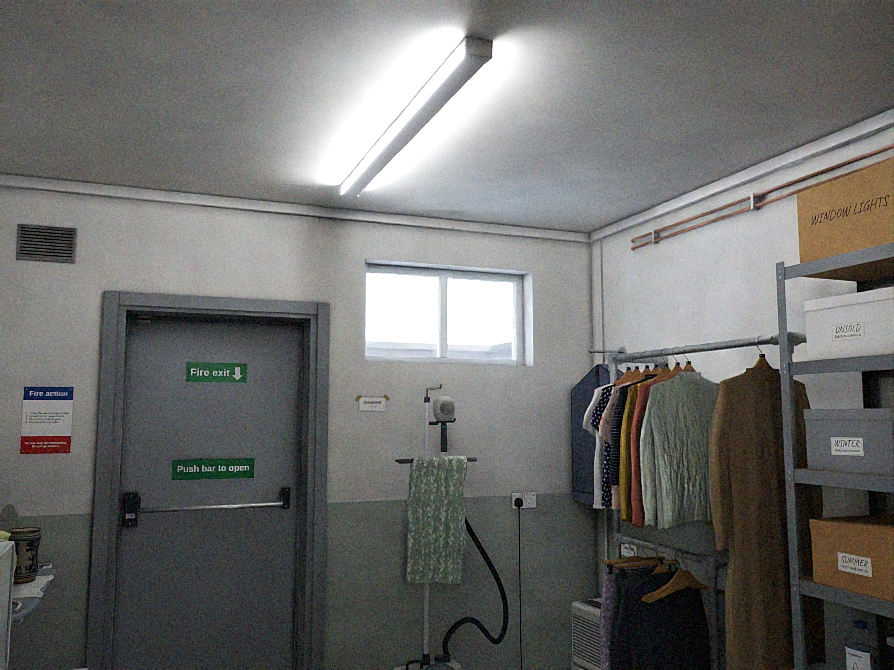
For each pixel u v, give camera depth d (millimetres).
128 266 3640
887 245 2290
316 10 2061
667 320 3900
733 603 2700
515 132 2942
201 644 3788
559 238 4484
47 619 3381
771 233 3271
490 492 4211
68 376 3502
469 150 3141
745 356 3384
